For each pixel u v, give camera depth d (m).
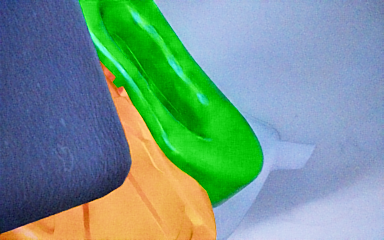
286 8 0.484
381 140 0.506
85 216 0.144
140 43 0.217
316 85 0.498
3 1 0.061
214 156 0.196
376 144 0.507
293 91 0.500
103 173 0.067
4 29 0.060
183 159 0.186
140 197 0.162
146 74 0.216
